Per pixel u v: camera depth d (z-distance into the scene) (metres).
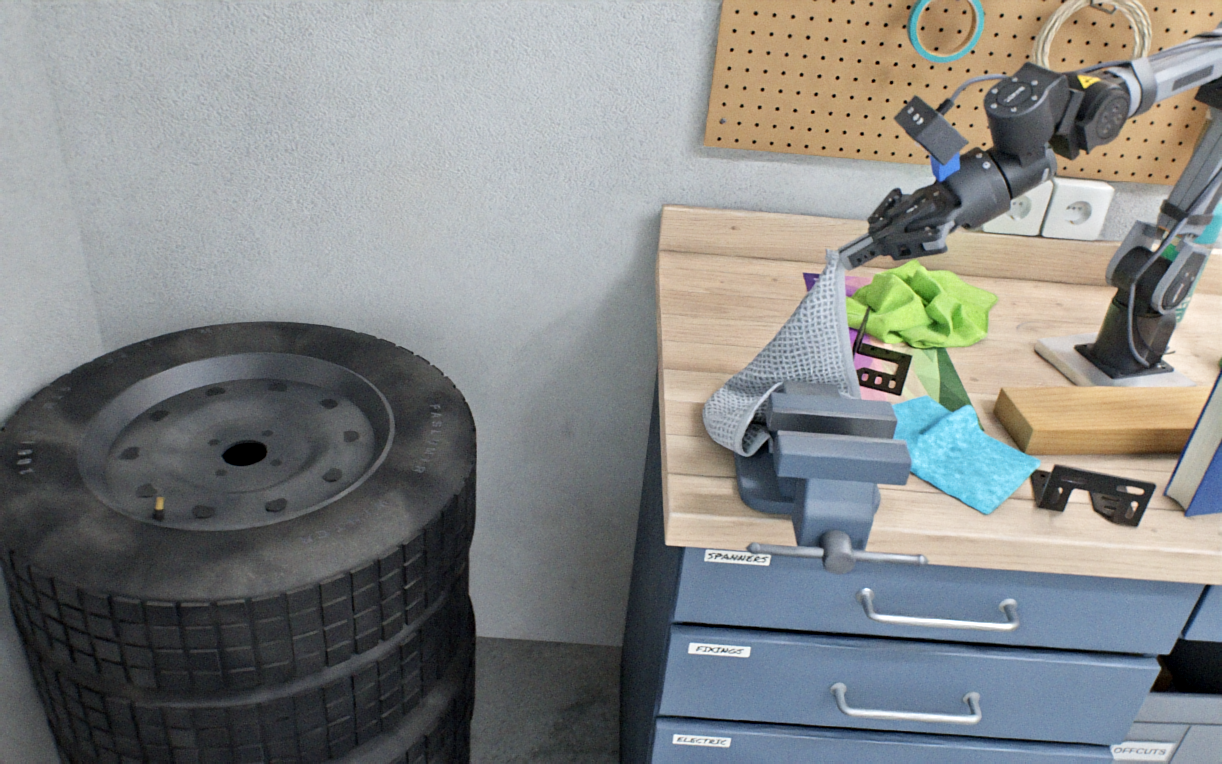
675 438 1.200
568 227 1.635
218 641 1.212
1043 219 1.583
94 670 1.250
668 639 1.228
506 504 1.936
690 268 1.563
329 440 1.456
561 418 1.830
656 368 1.772
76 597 1.184
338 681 1.334
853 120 1.513
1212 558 1.112
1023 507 1.146
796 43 1.455
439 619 1.458
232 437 1.471
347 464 1.424
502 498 1.929
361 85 1.520
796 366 1.190
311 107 1.538
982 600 1.171
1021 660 1.222
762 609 1.183
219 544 1.232
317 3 1.459
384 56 1.497
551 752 1.905
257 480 1.399
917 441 1.204
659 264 1.566
